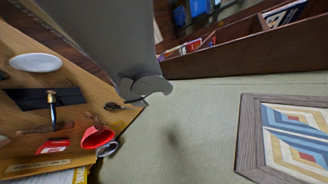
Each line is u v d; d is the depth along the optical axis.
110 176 0.315
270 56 0.322
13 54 0.187
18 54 0.191
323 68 0.293
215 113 0.340
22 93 0.197
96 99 0.334
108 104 0.375
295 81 0.308
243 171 0.185
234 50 0.353
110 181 0.301
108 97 0.368
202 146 0.270
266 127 0.238
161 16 1.283
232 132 0.266
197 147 0.273
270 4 0.963
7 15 0.446
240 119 0.269
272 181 0.161
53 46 0.582
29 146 0.233
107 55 0.051
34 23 0.509
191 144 0.287
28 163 0.220
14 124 0.207
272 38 0.277
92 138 0.335
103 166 0.361
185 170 0.241
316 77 0.291
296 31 0.245
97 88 0.327
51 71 0.233
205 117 0.345
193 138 0.300
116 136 0.446
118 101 0.409
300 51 0.278
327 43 0.242
